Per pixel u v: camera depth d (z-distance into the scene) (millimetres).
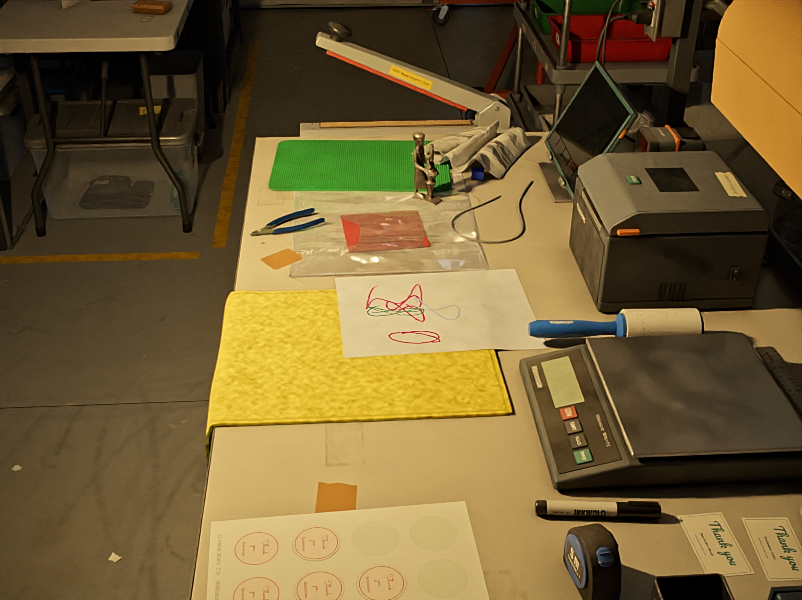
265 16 5759
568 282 1501
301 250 1578
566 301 1455
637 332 1326
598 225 1404
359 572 1010
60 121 3522
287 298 1448
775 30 993
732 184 1414
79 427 2598
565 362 1270
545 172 1822
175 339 2946
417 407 1233
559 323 1338
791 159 947
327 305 1432
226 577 1003
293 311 1418
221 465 1147
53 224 3558
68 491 2394
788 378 1296
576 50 3392
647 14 1846
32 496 2378
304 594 985
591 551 951
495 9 5917
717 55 1114
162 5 3212
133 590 2136
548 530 1063
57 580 2158
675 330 1327
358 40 5391
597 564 947
